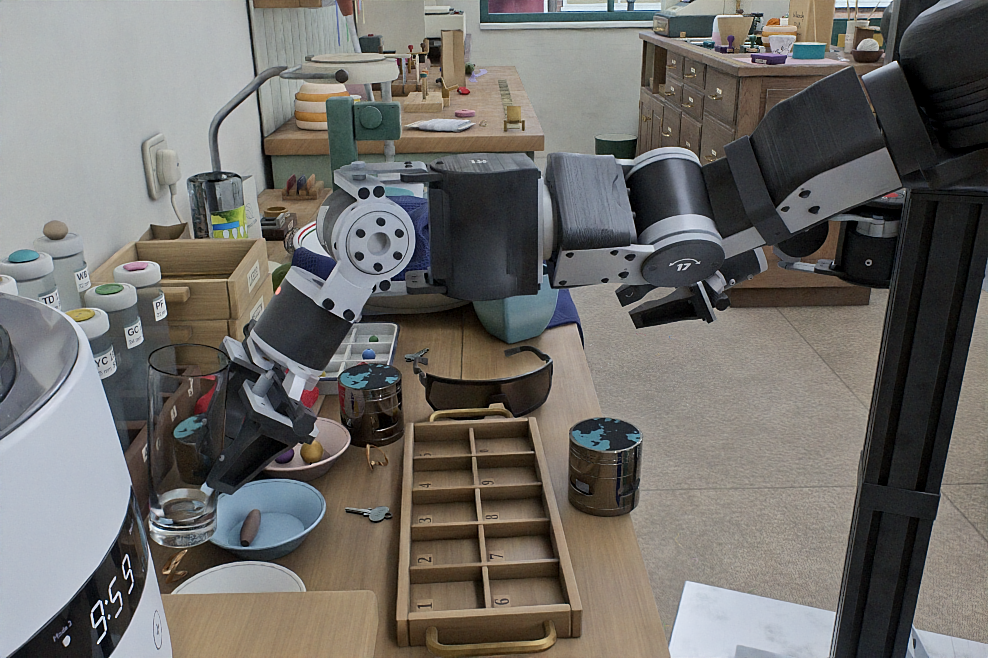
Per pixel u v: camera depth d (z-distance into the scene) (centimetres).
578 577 67.1
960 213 67.1
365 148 194.2
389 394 84.7
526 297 106.2
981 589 187.0
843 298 345.1
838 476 229.5
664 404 269.1
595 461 72.7
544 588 65.1
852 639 84.4
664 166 60.6
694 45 399.2
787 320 332.5
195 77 150.8
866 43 312.1
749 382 282.7
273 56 203.4
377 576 67.6
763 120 57.9
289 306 57.6
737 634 107.7
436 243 58.9
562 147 568.7
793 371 290.1
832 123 53.8
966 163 51.8
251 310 100.2
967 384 279.3
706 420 259.2
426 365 104.1
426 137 193.6
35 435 21.5
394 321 117.5
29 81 95.0
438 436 85.7
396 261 57.8
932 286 69.7
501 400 89.7
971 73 48.9
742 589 188.0
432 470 80.7
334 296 56.8
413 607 63.3
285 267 116.8
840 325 327.1
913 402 73.5
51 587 21.9
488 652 57.2
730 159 59.3
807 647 105.5
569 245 57.0
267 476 80.3
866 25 345.4
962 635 174.2
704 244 57.9
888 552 79.0
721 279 89.1
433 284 60.3
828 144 53.6
